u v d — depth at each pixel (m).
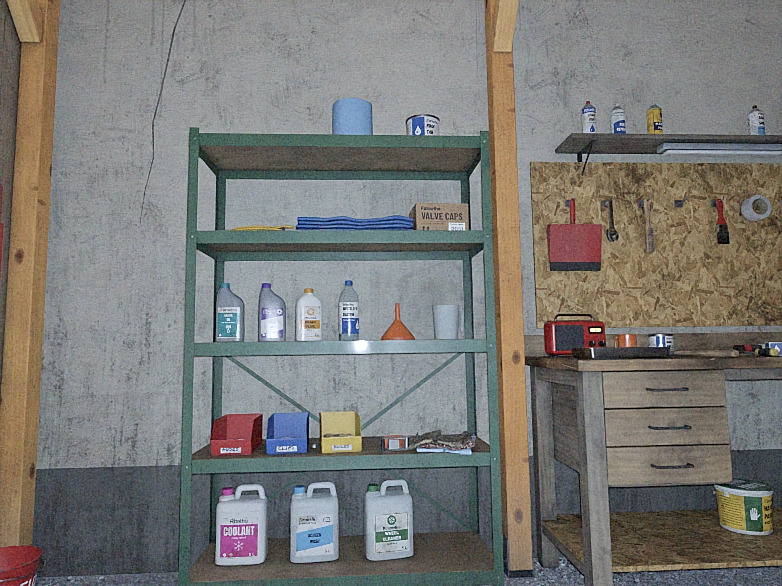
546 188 2.550
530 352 2.460
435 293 2.489
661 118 2.506
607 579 1.798
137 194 2.453
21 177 2.232
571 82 2.637
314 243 2.240
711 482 1.873
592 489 1.826
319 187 2.507
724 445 1.869
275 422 2.225
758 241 2.587
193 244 1.993
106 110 2.484
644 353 1.936
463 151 2.251
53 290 2.387
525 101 2.612
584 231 2.473
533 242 2.527
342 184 2.515
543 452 2.335
